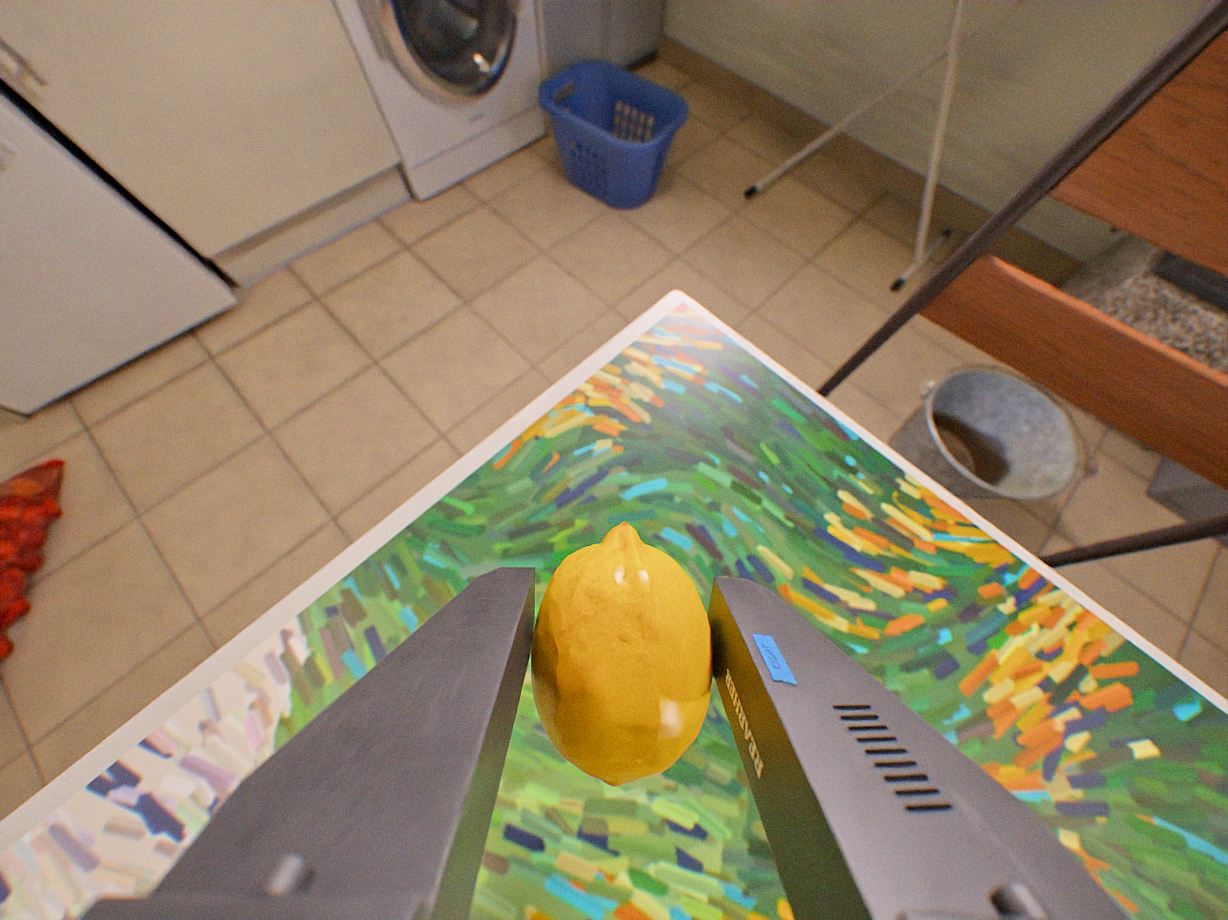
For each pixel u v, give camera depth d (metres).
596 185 1.415
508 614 0.092
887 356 1.176
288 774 0.057
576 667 0.091
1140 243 1.006
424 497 0.217
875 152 1.416
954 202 1.351
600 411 0.238
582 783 0.170
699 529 0.213
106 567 0.882
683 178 1.451
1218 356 0.880
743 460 0.229
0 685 0.794
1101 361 0.342
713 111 1.615
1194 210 0.271
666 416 0.239
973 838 0.055
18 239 0.783
